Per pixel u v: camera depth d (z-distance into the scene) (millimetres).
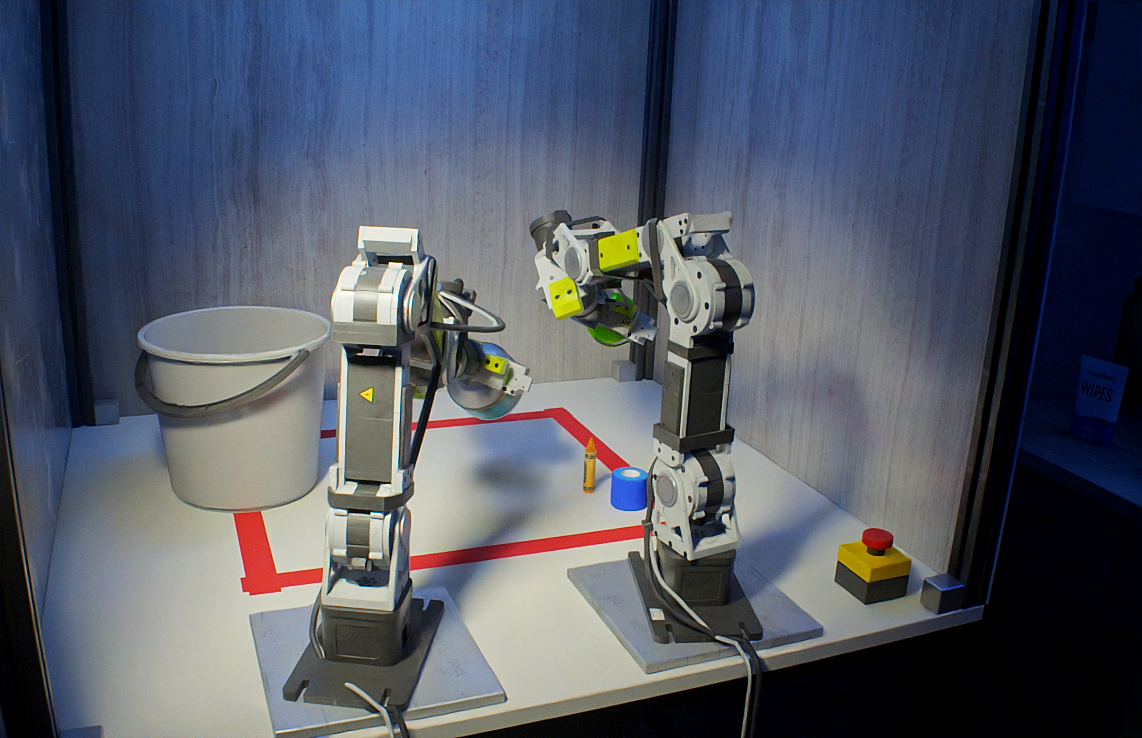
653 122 1980
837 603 1286
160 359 1372
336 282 1869
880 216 1437
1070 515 1818
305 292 1852
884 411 1461
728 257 1155
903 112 1373
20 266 1209
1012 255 1169
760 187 1718
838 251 1534
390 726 968
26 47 1339
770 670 1173
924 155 1342
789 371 1679
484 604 1246
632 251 1219
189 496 1443
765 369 1746
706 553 1200
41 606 1150
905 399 1416
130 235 1703
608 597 1249
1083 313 2403
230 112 1711
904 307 1405
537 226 1428
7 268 1103
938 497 1366
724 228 1153
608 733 2408
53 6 1526
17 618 820
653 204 2031
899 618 1255
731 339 1184
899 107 1379
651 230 1169
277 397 1405
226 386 1366
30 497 1152
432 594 1234
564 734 2438
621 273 1344
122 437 1690
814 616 1253
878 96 1418
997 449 1216
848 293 1519
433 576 1306
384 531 1036
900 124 1381
